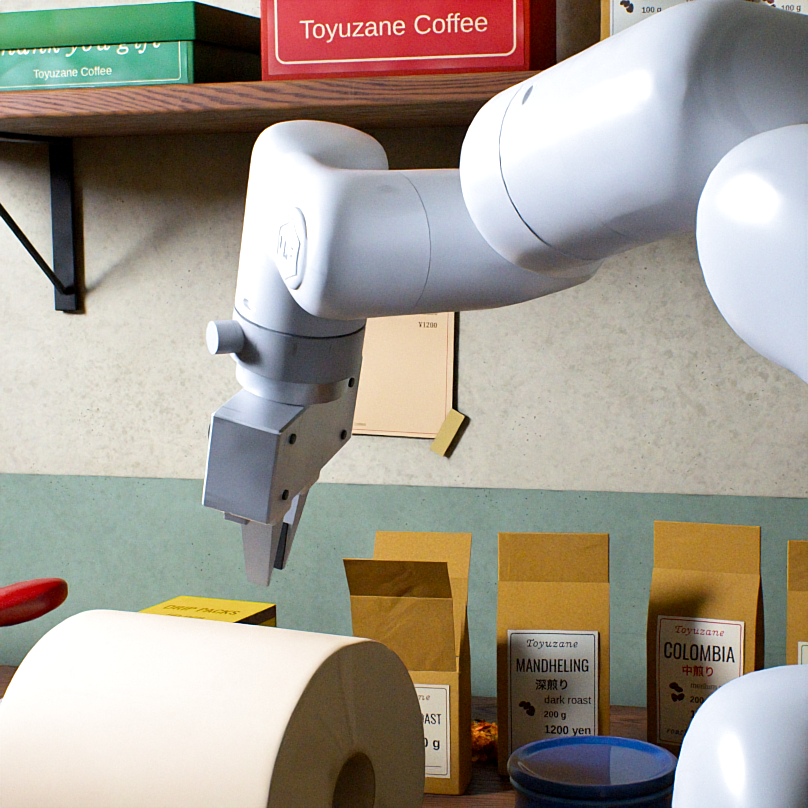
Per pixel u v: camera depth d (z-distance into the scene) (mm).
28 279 1761
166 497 1743
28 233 1755
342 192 854
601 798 1093
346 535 1693
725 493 1585
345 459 1686
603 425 1610
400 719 1125
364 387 1667
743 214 549
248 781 988
